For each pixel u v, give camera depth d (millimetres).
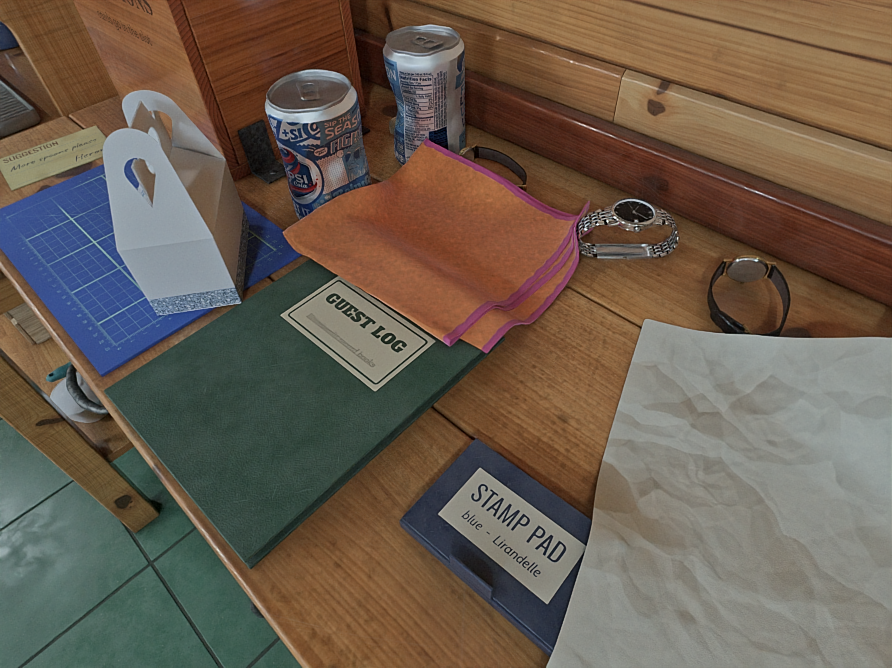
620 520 299
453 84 487
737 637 268
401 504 320
